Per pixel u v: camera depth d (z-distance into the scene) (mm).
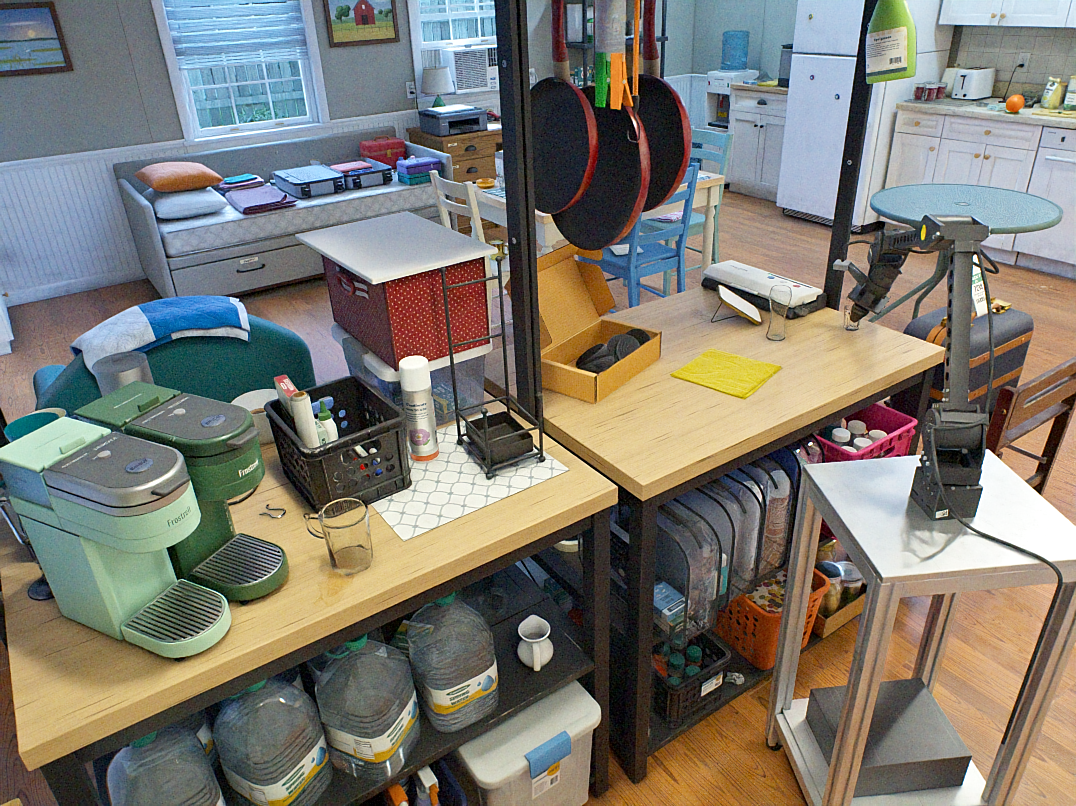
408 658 1703
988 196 3753
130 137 5127
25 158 4855
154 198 4818
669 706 1932
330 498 1403
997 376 2106
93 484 1009
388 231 1668
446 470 1553
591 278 1989
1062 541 1385
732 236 5837
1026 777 1907
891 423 2058
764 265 5244
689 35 7358
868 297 1977
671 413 1723
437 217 5525
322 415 1525
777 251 5491
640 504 1531
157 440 1121
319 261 5161
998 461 1612
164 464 1043
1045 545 1378
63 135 4920
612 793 1911
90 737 1060
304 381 2656
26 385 4043
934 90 5140
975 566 1337
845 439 2029
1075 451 3147
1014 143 4778
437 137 5725
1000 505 1483
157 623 1155
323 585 1271
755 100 6454
